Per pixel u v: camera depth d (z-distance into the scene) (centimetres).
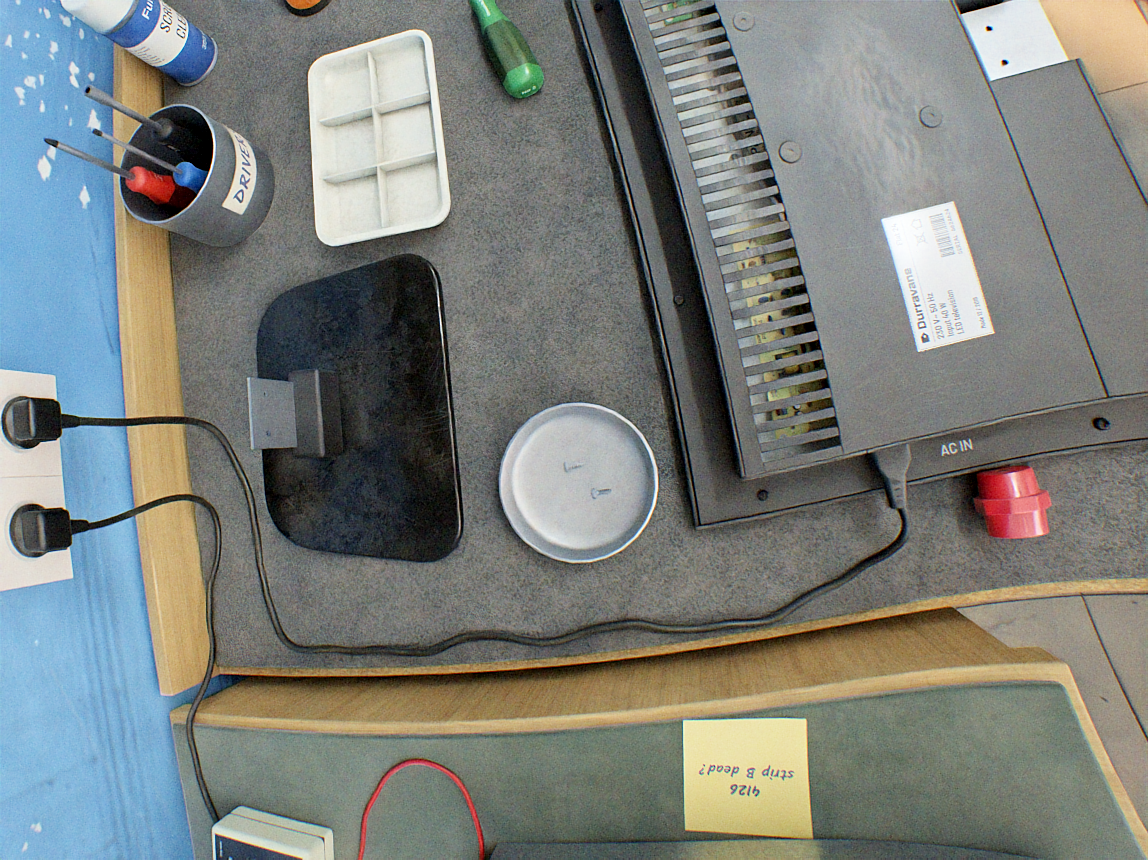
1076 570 36.7
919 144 39.5
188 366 65.8
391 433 55.7
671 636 46.0
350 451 56.7
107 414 60.1
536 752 42.4
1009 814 31.9
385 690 56.4
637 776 39.6
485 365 55.1
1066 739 31.6
